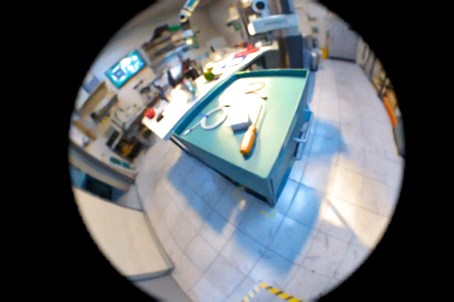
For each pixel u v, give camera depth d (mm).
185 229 921
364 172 608
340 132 897
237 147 257
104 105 1577
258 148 235
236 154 247
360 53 1172
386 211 343
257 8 358
